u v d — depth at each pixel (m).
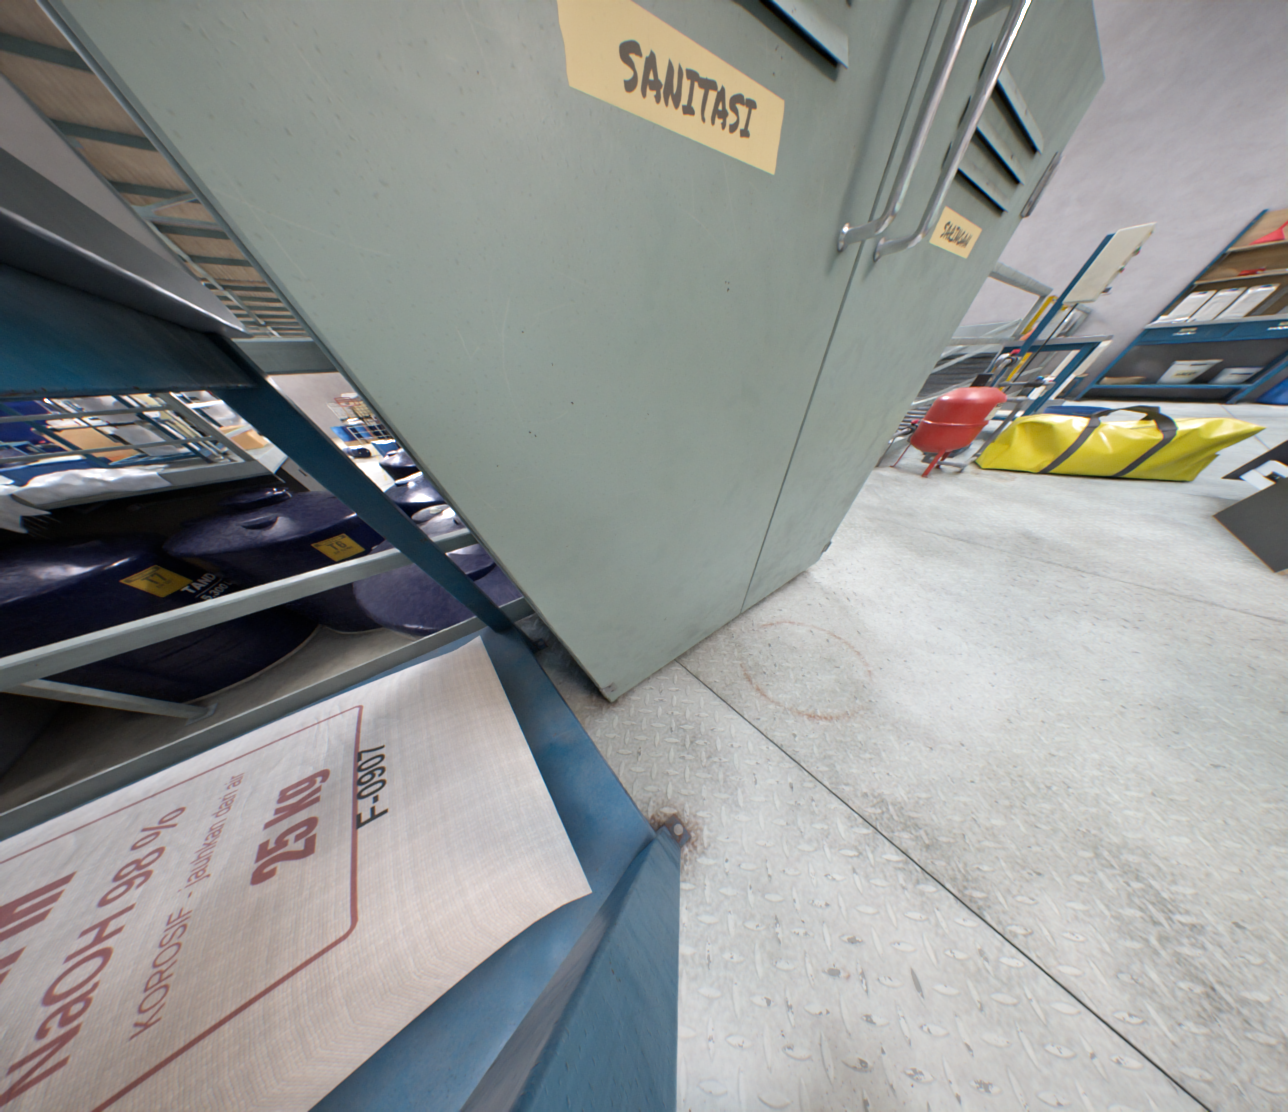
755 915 0.371
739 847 0.424
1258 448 1.749
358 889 0.242
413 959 0.221
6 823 0.437
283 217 0.090
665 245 0.155
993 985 0.323
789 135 0.158
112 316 0.127
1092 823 0.427
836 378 0.333
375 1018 0.208
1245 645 0.656
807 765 0.505
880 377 0.397
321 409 18.154
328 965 0.212
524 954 0.271
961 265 0.345
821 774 0.493
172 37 0.070
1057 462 1.502
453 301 0.122
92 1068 0.180
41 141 0.175
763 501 0.416
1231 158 2.506
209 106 0.076
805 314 0.245
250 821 0.279
